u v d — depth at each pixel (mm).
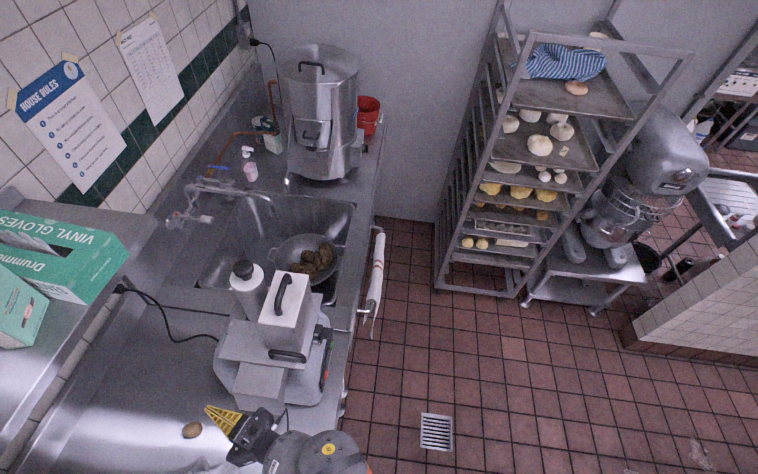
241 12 1721
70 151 915
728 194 1972
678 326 1993
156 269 1282
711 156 3722
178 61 1299
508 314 2377
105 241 667
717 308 1818
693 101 1868
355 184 1745
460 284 2498
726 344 2085
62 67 864
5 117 755
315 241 1798
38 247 647
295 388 956
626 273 2083
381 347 2170
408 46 1834
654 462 1887
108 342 1106
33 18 784
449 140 2238
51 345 608
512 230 1924
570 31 1698
